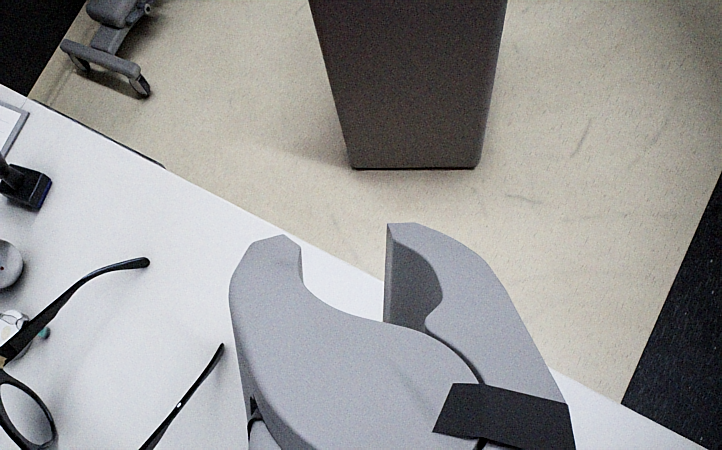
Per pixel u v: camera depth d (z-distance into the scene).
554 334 1.006
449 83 0.945
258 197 1.447
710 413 0.864
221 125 1.609
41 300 0.405
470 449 0.080
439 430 0.084
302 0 1.639
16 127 0.502
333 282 0.298
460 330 0.106
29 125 0.498
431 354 0.100
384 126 1.121
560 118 1.145
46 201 0.445
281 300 0.126
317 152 1.409
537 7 1.263
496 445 0.080
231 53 1.703
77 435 0.343
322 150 1.404
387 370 0.098
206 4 1.852
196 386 0.285
